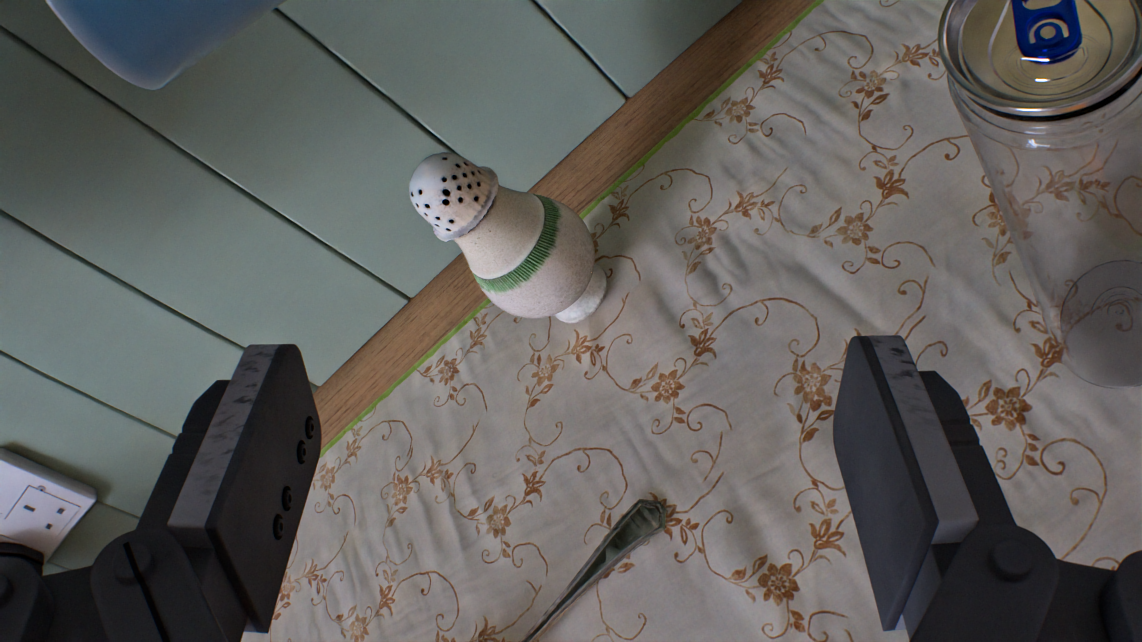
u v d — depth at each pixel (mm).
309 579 497
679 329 411
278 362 117
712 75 479
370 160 481
